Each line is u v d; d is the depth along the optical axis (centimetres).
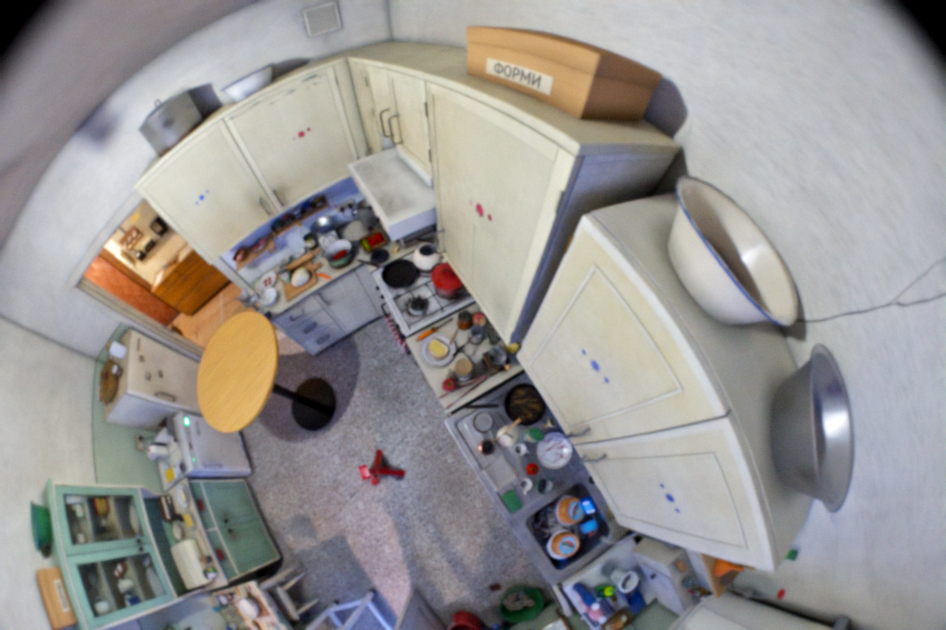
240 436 215.2
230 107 47.7
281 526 193.2
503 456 137.1
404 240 166.7
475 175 51.6
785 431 21.8
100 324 71.2
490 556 197.0
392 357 243.8
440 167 62.6
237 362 123.8
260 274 169.1
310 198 144.6
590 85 22.0
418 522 204.2
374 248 172.1
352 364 240.9
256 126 63.6
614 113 28.5
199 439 147.3
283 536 190.3
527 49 22.5
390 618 173.9
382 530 200.4
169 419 127.2
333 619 152.7
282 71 57.4
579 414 70.7
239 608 104.1
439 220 86.3
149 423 118.1
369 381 236.9
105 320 74.1
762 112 12.8
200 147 51.9
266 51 42.0
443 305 164.4
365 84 63.7
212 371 121.5
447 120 44.9
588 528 138.6
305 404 211.8
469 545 199.7
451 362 153.4
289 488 205.1
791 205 18.5
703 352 28.6
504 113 31.5
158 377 120.4
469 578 190.4
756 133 16.4
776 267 24.7
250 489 200.5
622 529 127.8
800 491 18.5
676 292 31.0
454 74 35.3
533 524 144.9
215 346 126.2
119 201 42.6
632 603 107.3
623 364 44.4
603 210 34.9
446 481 215.2
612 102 26.0
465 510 208.6
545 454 139.5
